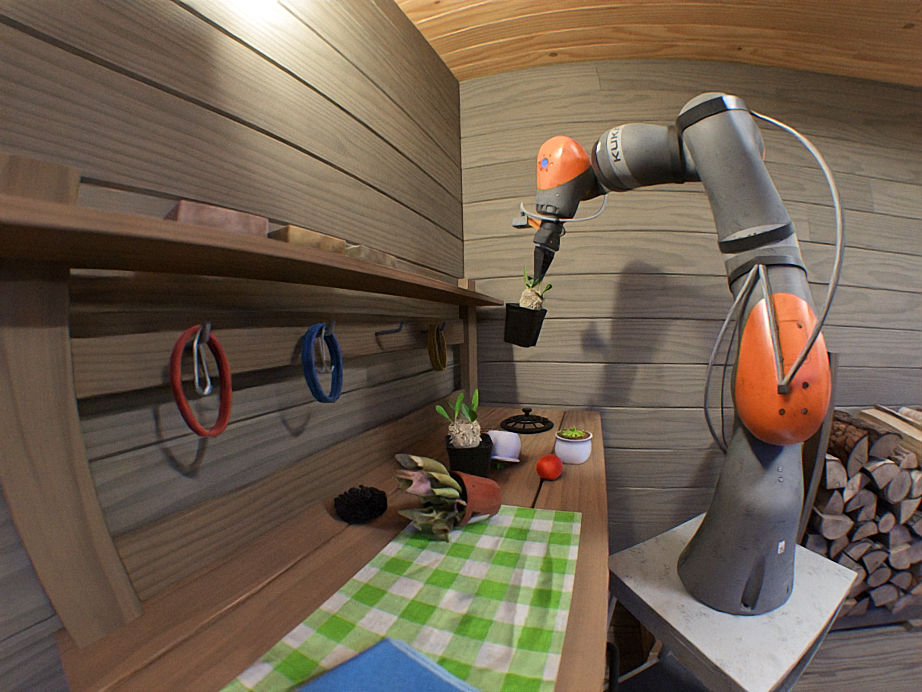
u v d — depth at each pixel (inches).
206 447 15.78
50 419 6.40
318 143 22.69
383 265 22.03
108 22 5.99
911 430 20.28
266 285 20.06
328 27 19.98
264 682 7.30
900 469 18.41
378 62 28.02
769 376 12.52
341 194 26.33
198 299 15.27
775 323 12.21
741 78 32.23
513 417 42.12
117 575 7.80
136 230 7.00
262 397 20.07
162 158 11.39
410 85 35.03
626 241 45.09
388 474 28.04
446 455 32.69
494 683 8.43
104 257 7.73
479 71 47.28
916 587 15.89
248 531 16.03
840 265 8.43
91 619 6.15
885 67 17.79
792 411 11.45
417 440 36.55
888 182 24.24
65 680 5.11
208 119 13.29
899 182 23.27
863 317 30.13
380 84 29.13
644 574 19.26
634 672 26.53
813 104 27.72
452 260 50.22
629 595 18.26
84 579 6.44
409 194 37.34
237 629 9.49
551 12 30.79
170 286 13.46
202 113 12.78
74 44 5.22
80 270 8.59
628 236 44.87
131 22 6.89
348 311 28.55
